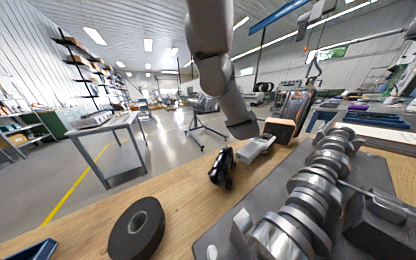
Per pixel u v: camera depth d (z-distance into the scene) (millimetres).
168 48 6775
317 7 1936
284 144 366
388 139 363
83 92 4647
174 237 150
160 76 13911
